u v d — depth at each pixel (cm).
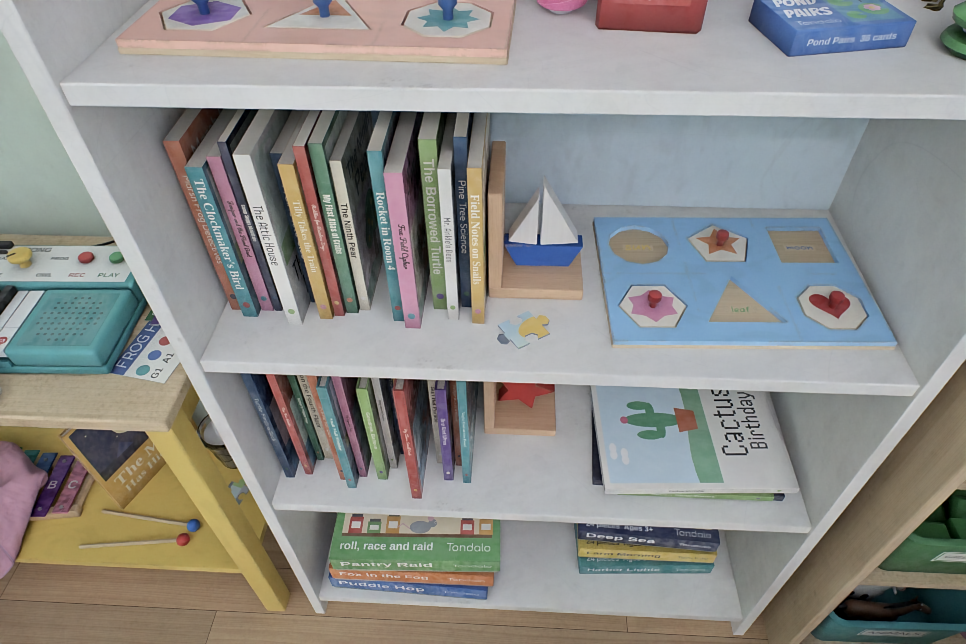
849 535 87.0
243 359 67.0
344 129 61.8
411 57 46.5
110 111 51.2
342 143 60.1
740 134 76.6
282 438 85.9
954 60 46.0
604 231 79.1
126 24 52.2
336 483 90.6
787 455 92.8
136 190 55.0
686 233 78.6
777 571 95.9
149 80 45.4
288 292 66.9
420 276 68.4
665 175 81.1
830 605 92.3
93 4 48.8
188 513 114.2
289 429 83.6
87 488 116.5
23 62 43.9
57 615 117.5
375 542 103.9
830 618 98.2
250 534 100.2
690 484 85.8
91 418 71.9
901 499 75.8
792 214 82.8
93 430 103.5
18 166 88.6
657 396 95.8
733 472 86.9
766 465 87.6
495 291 72.1
